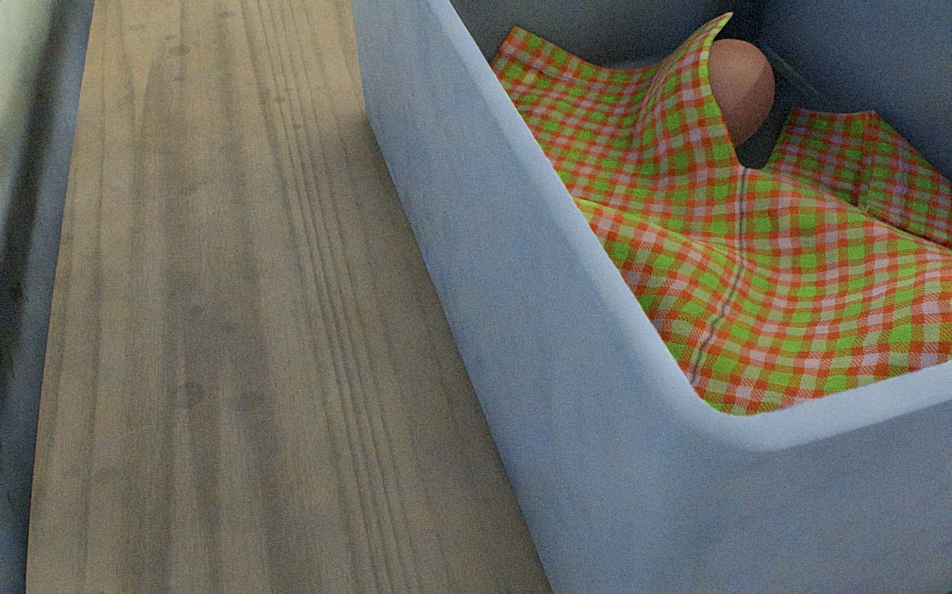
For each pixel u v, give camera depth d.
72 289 0.416
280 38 0.601
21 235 0.586
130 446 0.349
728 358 0.352
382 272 0.426
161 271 0.425
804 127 0.510
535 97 0.528
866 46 0.488
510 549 0.317
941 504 0.213
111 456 0.345
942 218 0.413
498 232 0.259
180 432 0.354
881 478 0.184
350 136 0.514
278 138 0.511
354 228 0.451
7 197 0.569
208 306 0.408
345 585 0.306
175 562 0.312
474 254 0.301
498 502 0.331
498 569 0.311
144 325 0.398
